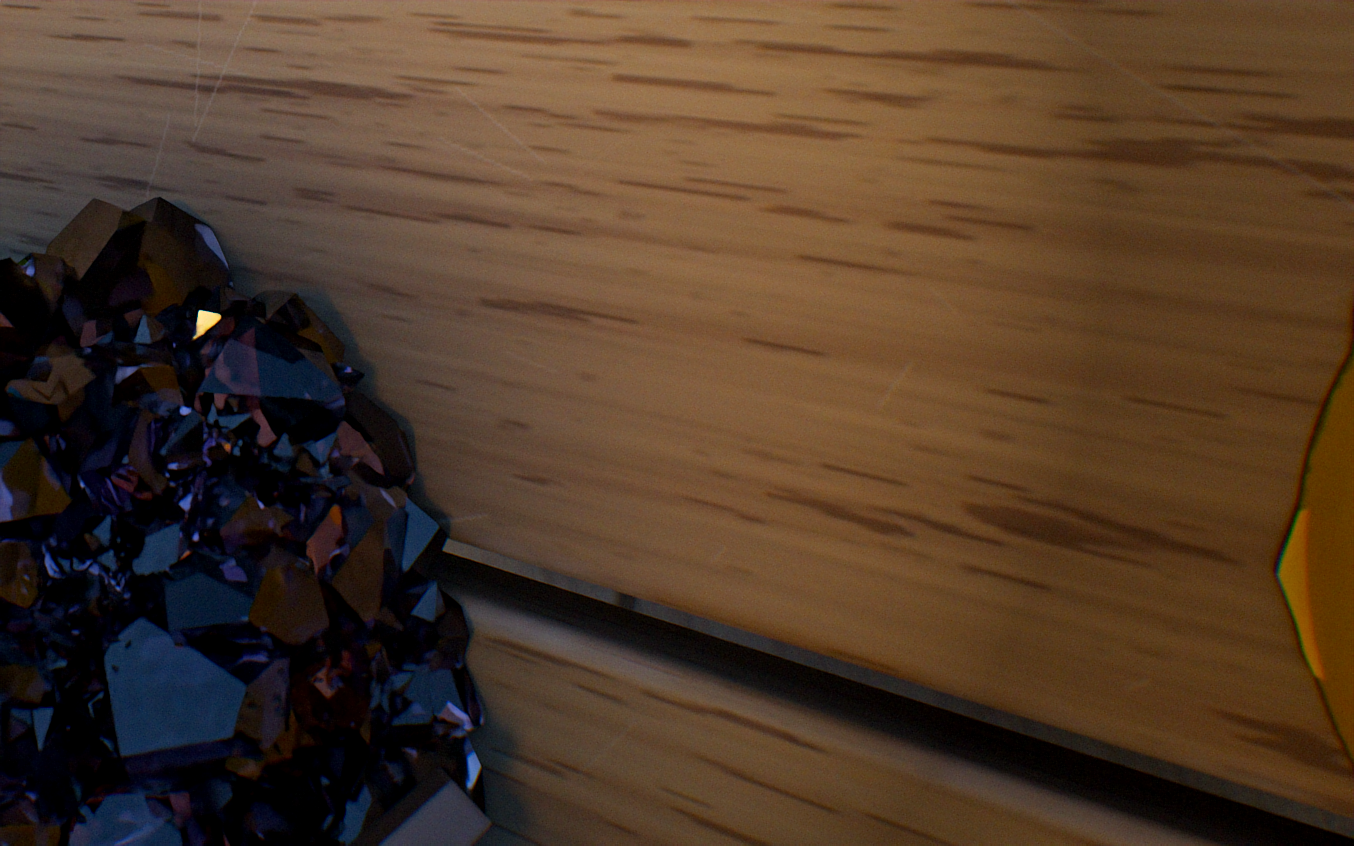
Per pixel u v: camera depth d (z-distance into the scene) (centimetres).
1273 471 11.2
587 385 14.5
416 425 15.6
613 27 14.4
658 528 14.1
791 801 13.3
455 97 15.4
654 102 14.1
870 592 12.9
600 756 14.3
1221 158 11.4
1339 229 11.0
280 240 16.7
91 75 18.4
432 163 15.5
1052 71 12.1
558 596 15.8
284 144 16.7
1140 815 11.9
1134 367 11.7
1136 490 11.7
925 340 12.7
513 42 15.0
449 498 15.4
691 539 13.9
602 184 14.4
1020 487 12.2
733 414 13.6
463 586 15.7
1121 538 11.8
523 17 14.9
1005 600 12.3
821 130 13.2
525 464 14.9
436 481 15.5
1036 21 12.2
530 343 14.9
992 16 12.4
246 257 17.0
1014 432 12.2
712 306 13.8
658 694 14.0
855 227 13.0
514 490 14.9
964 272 12.5
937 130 12.6
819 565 13.2
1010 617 12.3
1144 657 11.7
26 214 19.1
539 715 14.7
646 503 14.1
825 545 13.1
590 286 14.5
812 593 13.2
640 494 14.2
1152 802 12.2
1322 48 11.0
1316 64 11.1
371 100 16.0
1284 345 11.2
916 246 12.7
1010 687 12.3
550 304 14.7
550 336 14.7
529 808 14.8
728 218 13.7
